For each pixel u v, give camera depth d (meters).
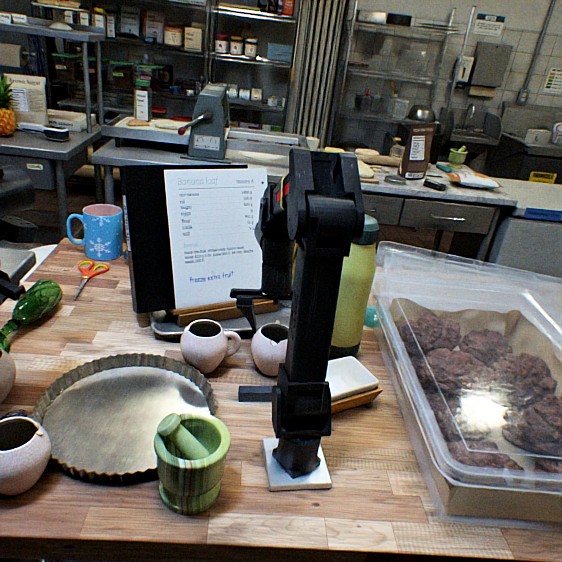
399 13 4.179
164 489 0.676
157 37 4.046
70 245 1.348
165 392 0.866
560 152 4.113
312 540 0.650
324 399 0.695
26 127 2.352
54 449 0.730
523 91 4.453
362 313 0.975
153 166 0.991
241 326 1.079
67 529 0.625
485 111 4.540
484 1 4.161
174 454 0.692
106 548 0.628
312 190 0.609
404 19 3.806
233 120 4.527
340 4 3.500
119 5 3.976
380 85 4.431
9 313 1.029
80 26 2.581
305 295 0.637
